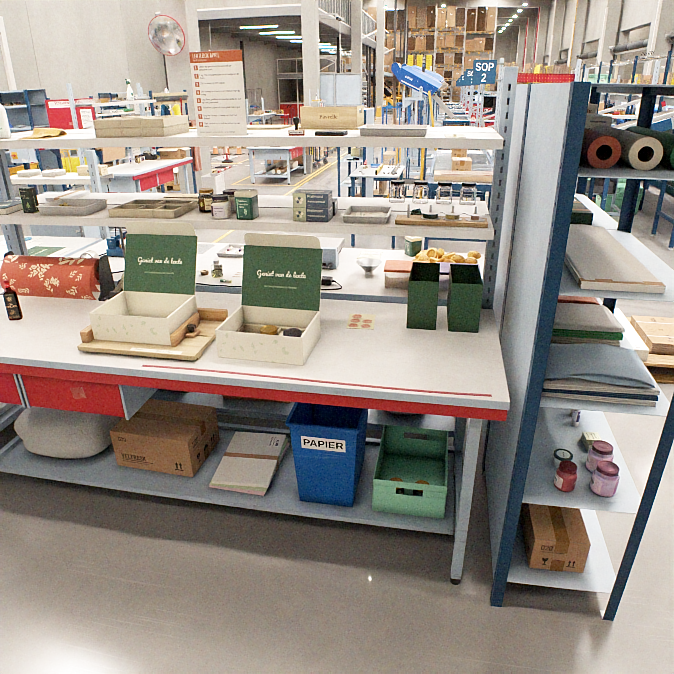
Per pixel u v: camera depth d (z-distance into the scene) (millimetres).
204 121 2059
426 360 1909
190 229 2107
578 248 1813
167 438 2415
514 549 2090
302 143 1962
